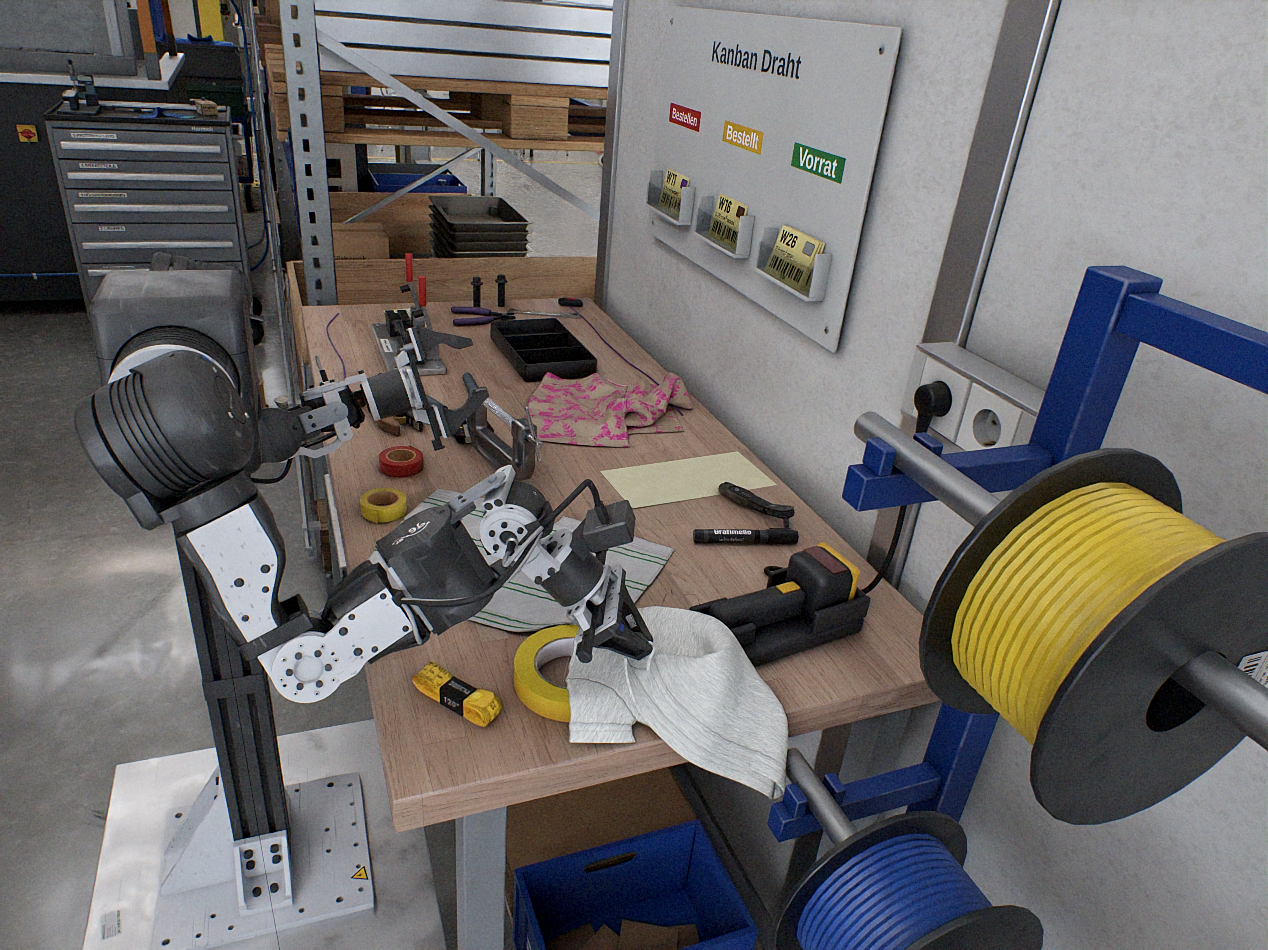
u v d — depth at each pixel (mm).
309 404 1096
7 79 3578
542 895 1329
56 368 3558
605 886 1376
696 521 1210
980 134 926
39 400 3296
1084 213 830
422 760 798
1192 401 750
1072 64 825
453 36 2036
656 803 1551
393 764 791
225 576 697
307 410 1069
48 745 1879
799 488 1352
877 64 1057
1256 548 432
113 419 647
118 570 2431
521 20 2068
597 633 824
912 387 995
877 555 1169
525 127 2128
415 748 809
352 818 1207
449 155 8767
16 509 2650
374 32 1974
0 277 3902
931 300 1036
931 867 723
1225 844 765
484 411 1316
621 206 1906
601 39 2157
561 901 1353
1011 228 913
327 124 1972
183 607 2316
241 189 6664
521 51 2104
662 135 1639
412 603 742
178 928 1049
